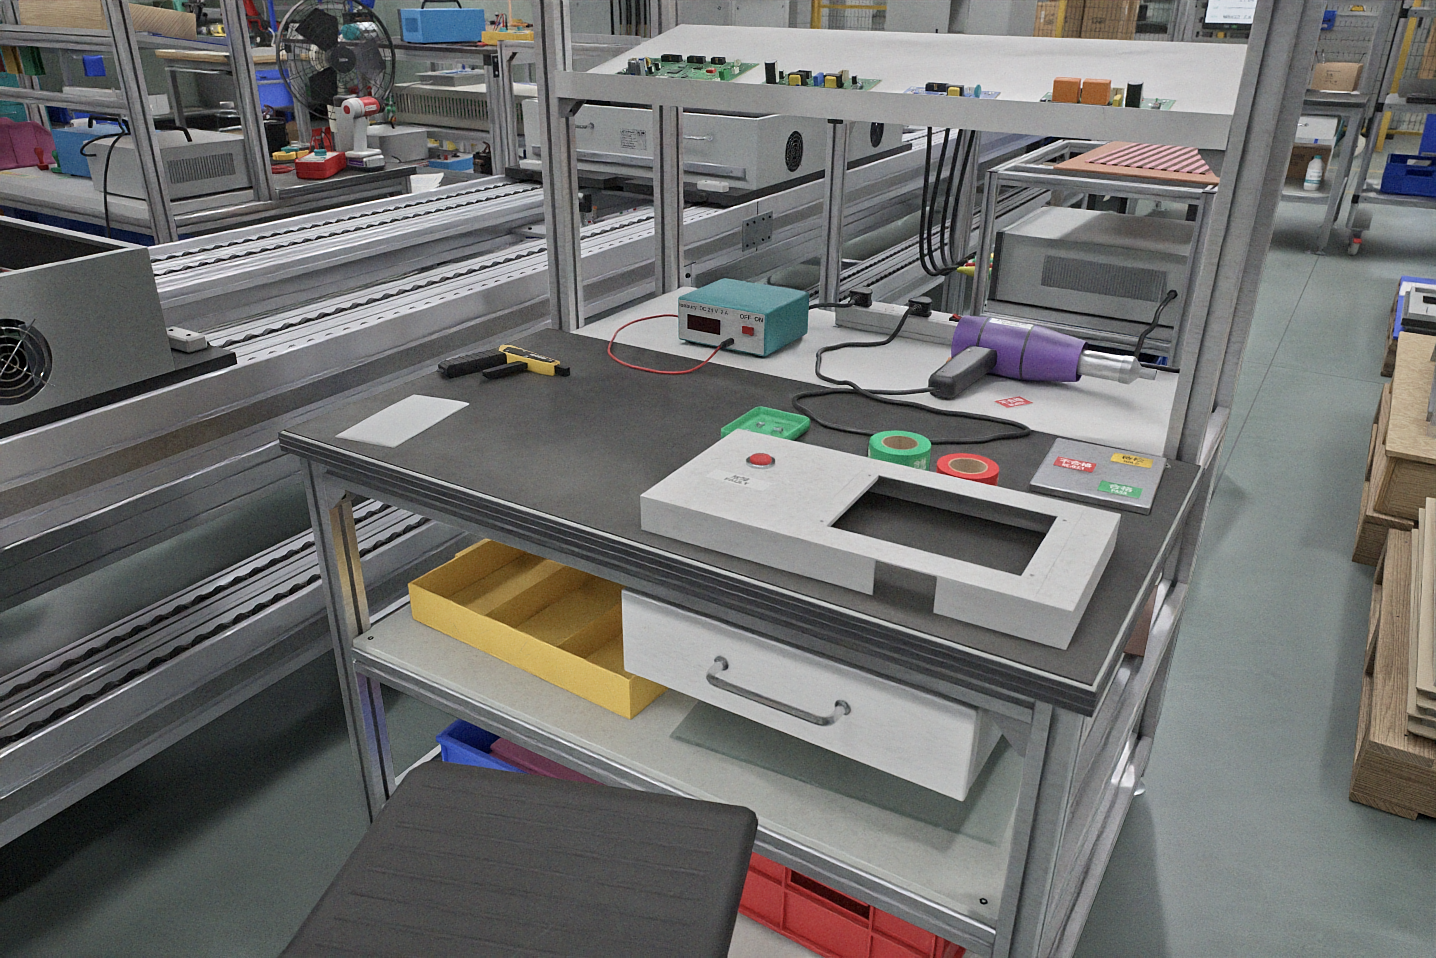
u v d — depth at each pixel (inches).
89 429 56.66
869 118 52.48
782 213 117.02
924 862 43.84
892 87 54.90
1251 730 79.00
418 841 38.77
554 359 63.23
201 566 99.33
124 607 92.83
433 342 76.56
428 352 76.37
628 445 51.79
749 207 110.58
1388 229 239.15
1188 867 66.75
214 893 64.17
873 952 51.63
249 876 65.40
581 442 52.07
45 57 321.62
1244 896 64.68
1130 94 47.68
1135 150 115.36
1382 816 70.98
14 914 62.61
